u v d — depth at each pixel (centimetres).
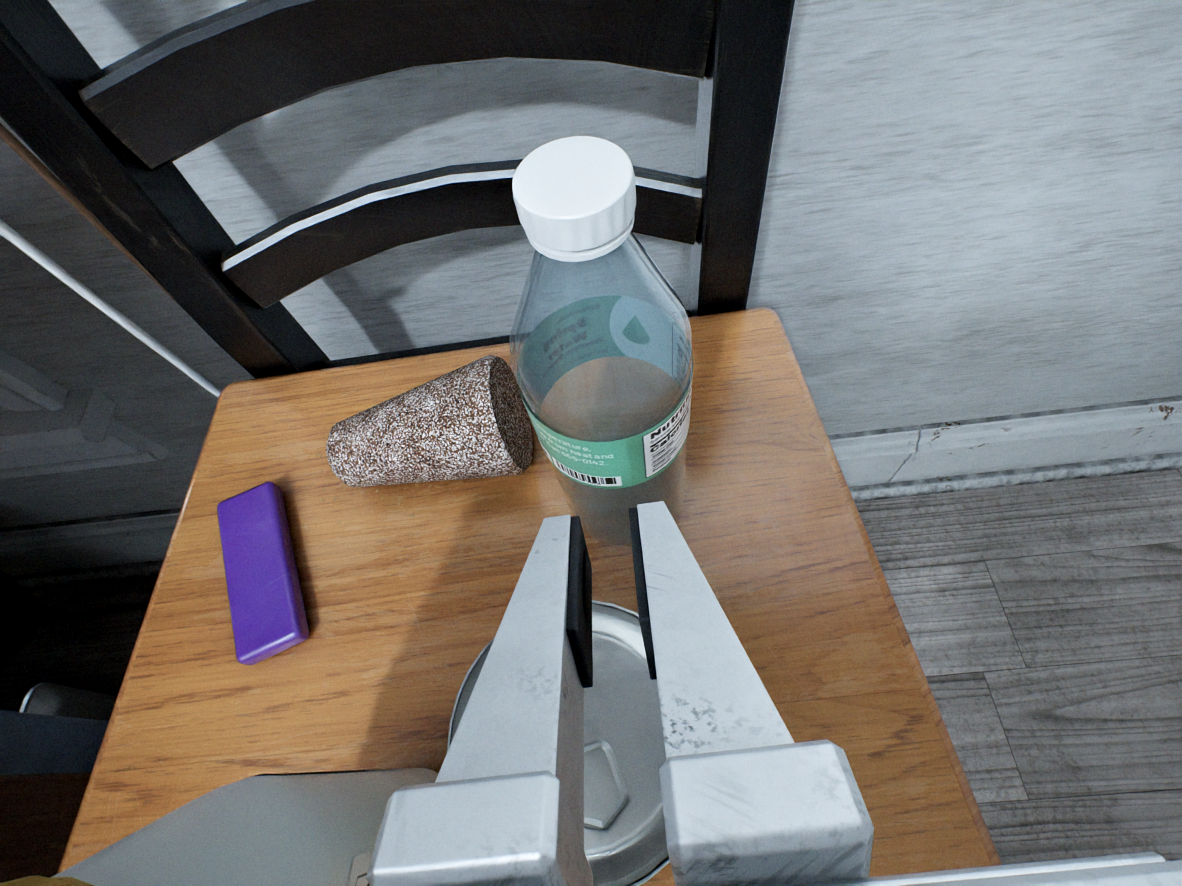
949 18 34.7
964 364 67.5
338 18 26.8
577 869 7.8
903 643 27.4
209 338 54.8
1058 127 41.5
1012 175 44.9
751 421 33.7
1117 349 66.9
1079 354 67.3
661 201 33.3
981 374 69.6
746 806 6.8
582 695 10.9
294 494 34.8
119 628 97.1
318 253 35.6
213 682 30.1
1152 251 53.2
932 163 43.4
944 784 24.6
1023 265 53.7
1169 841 69.6
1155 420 79.1
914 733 25.6
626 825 16.2
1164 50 37.3
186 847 13.2
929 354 65.2
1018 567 85.8
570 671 10.1
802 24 34.4
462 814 7.3
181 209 31.5
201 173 40.1
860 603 28.4
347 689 29.2
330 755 27.9
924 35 35.5
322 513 34.0
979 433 79.9
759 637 28.2
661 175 32.7
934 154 42.8
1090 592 83.2
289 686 29.6
